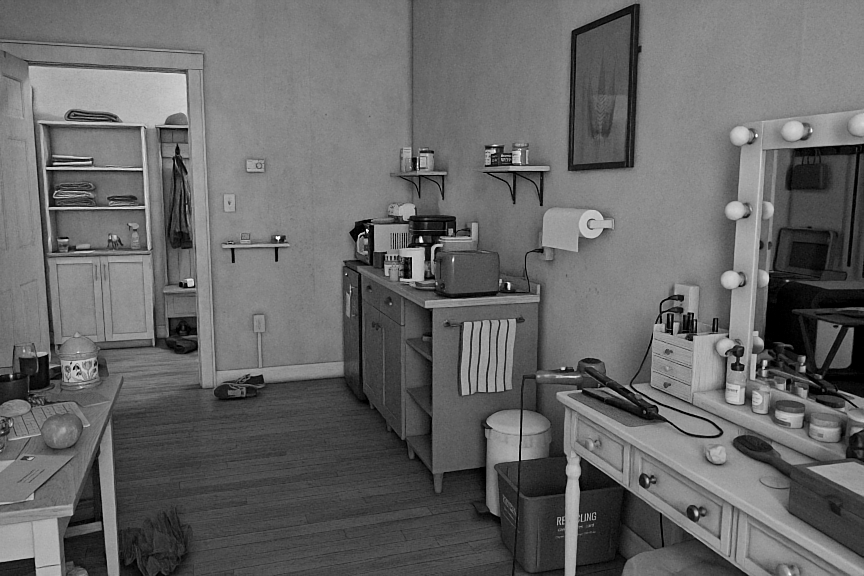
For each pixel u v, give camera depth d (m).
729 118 1.956
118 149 5.775
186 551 2.506
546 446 2.758
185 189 5.845
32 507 1.296
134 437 3.702
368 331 4.013
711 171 2.034
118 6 4.146
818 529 1.201
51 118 5.615
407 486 3.109
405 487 3.099
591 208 2.665
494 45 3.454
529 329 3.058
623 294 2.486
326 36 4.552
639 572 1.638
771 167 1.719
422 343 3.230
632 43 2.337
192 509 2.884
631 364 2.458
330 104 4.619
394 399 3.521
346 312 4.519
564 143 2.839
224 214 4.499
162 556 2.418
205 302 4.516
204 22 4.308
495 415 2.832
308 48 4.525
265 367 4.710
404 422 3.386
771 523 1.244
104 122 5.459
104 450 2.141
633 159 2.388
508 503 2.519
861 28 1.560
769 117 1.820
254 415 4.060
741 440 1.565
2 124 3.639
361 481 3.160
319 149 4.636
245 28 4.388
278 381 4.740
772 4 1.795
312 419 3.994
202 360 4.559
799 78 1.724
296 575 2.399
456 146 4.016
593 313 2.683
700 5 2.049
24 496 1.332
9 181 3.710
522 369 3.074
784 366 1.707
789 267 1.680
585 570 2.435
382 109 4.734
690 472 1.448
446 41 4.099
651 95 2.286
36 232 4.085
